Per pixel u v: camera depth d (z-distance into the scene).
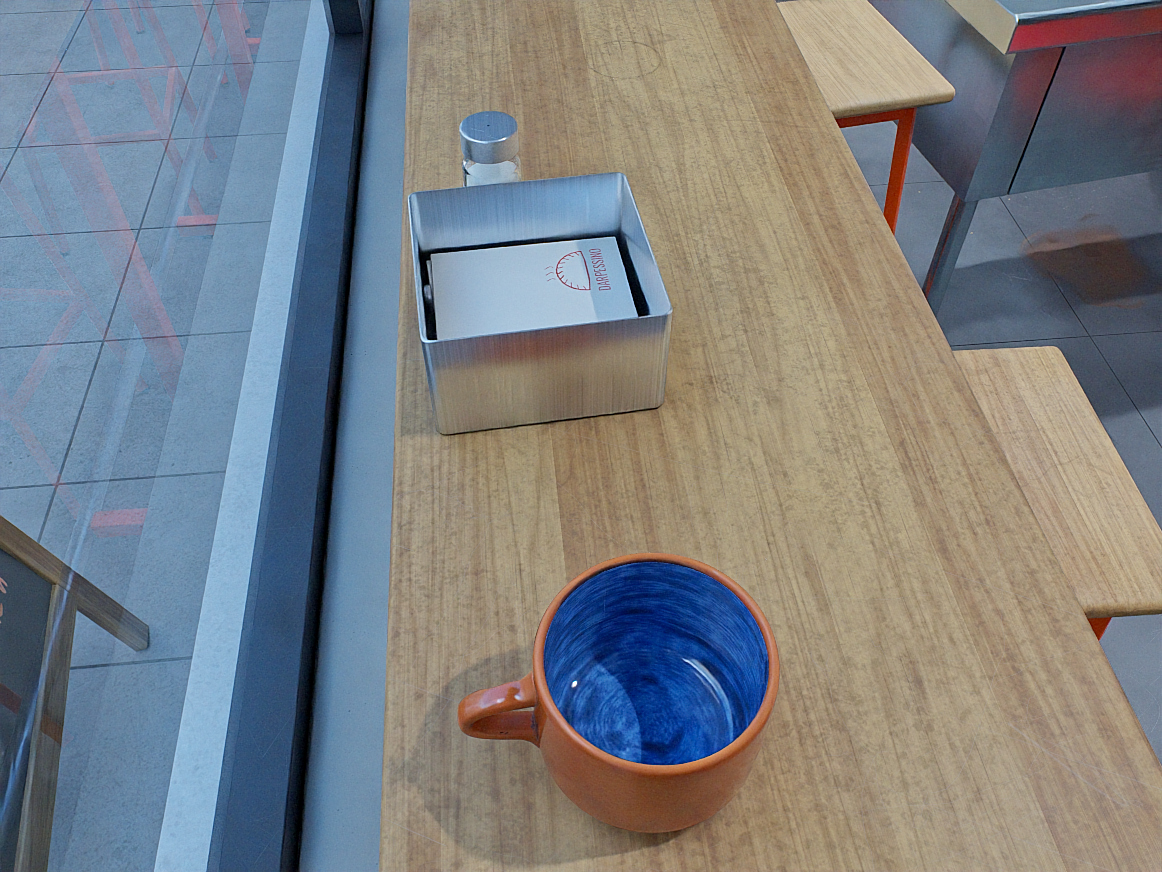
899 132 1.451
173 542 1.769
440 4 0.915
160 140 2.640
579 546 0.509
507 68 0.836
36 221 2.402
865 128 2.680
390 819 0.416
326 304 1.221
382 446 1.109
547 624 0.394
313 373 1.141
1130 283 2.247
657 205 0.706
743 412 0.572
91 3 3.173
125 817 1.443
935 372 0.594
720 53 0.853
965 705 0.451
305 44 1.764
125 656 1.618
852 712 0.448
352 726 0.887
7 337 2.127
